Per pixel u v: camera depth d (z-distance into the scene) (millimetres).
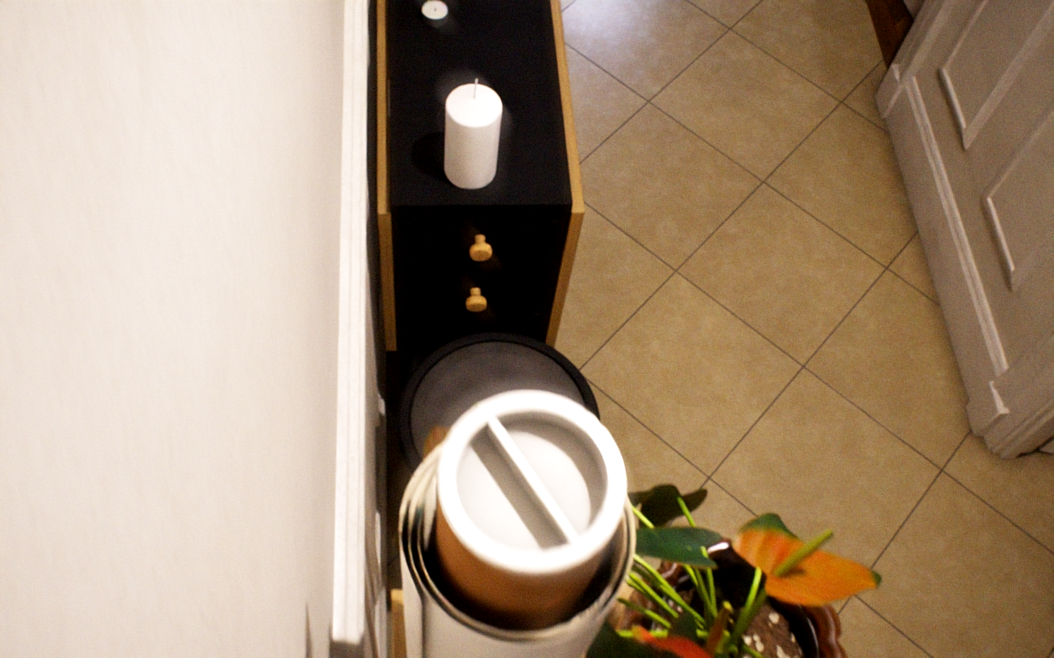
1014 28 2025
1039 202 1956
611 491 376
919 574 2006
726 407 2145
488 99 1336
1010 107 2054
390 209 1433
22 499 181
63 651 201
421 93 1510
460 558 382
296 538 600
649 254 2311
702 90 2554
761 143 2489
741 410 2145
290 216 600
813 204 2413
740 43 2640
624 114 2499
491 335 1670
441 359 1646
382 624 1759
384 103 1521
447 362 1640
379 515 1705
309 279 707
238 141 420
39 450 190
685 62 2594
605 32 2622
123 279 248
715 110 2527
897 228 2399
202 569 333
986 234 2147
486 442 391
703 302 2262
